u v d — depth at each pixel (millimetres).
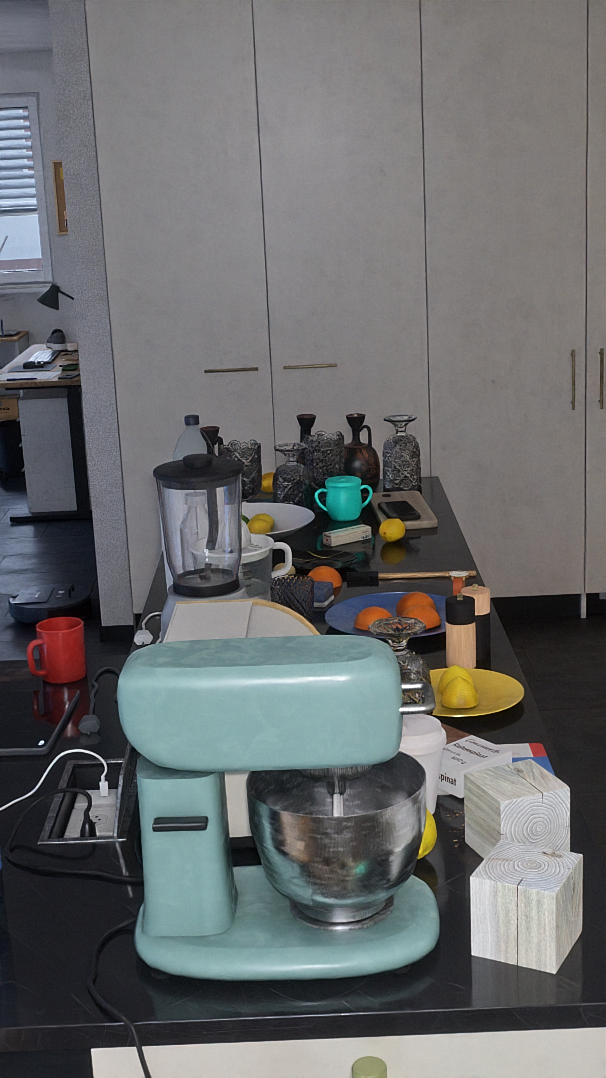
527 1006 1527
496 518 5390
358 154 5051
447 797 2014
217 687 1548
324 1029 1534
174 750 1570
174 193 5085
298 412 5287
